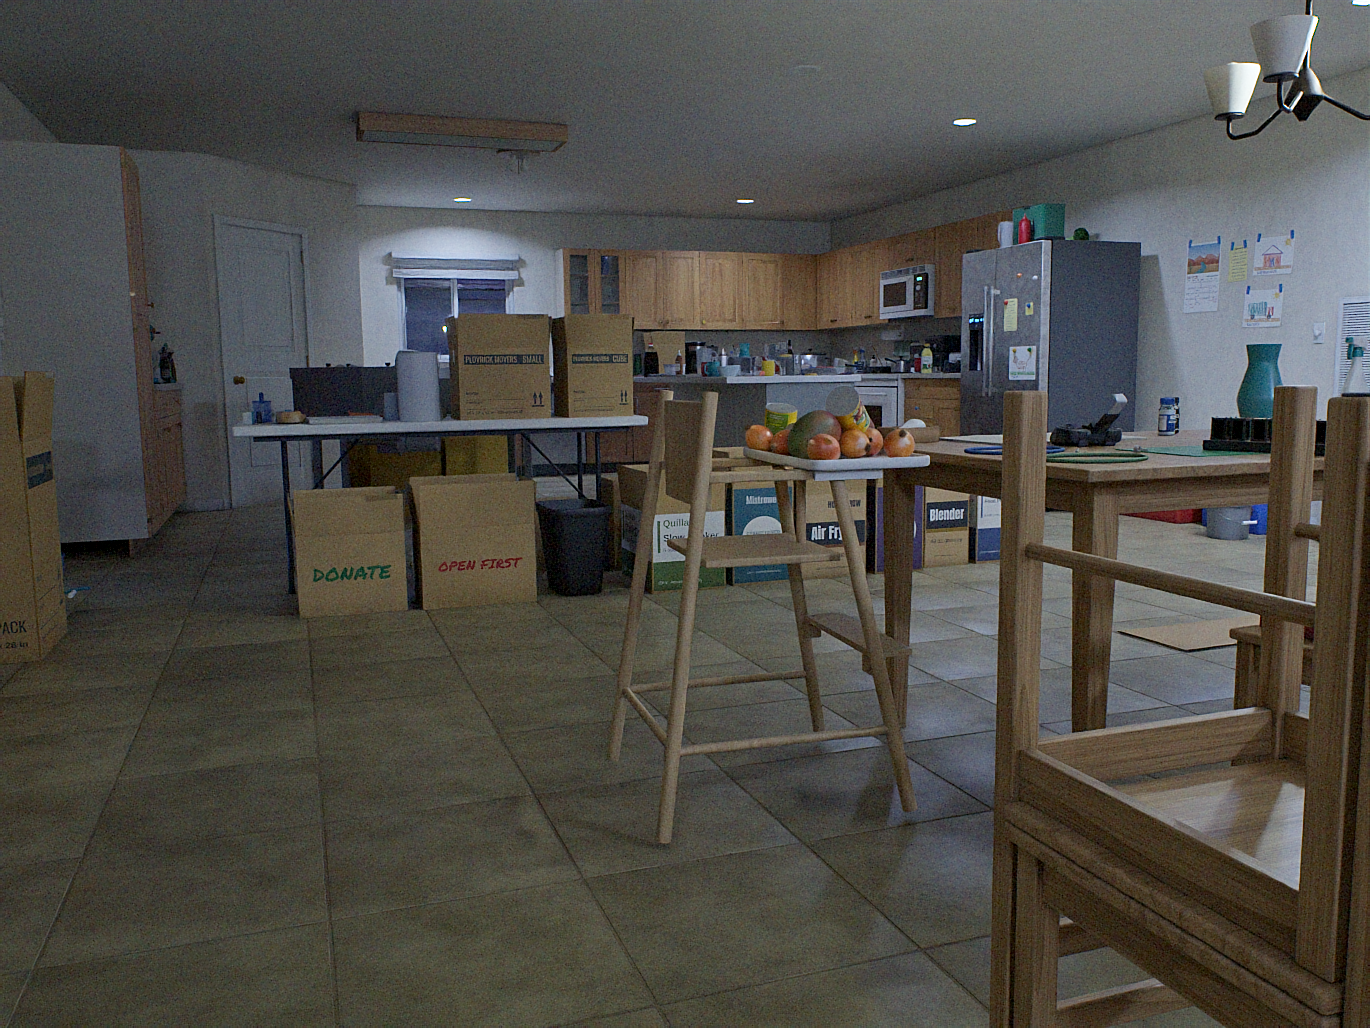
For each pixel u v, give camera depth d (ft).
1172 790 3.999
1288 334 21.186
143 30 16.478
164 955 6.017
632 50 17.805
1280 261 21.259
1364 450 2.567
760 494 16.188
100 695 11.003
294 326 28.193
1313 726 2.731
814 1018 5.356
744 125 23.305
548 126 22.873
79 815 7.971
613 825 7.677
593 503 16.501
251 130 23.200
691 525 7.240
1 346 18.180
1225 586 3.026
